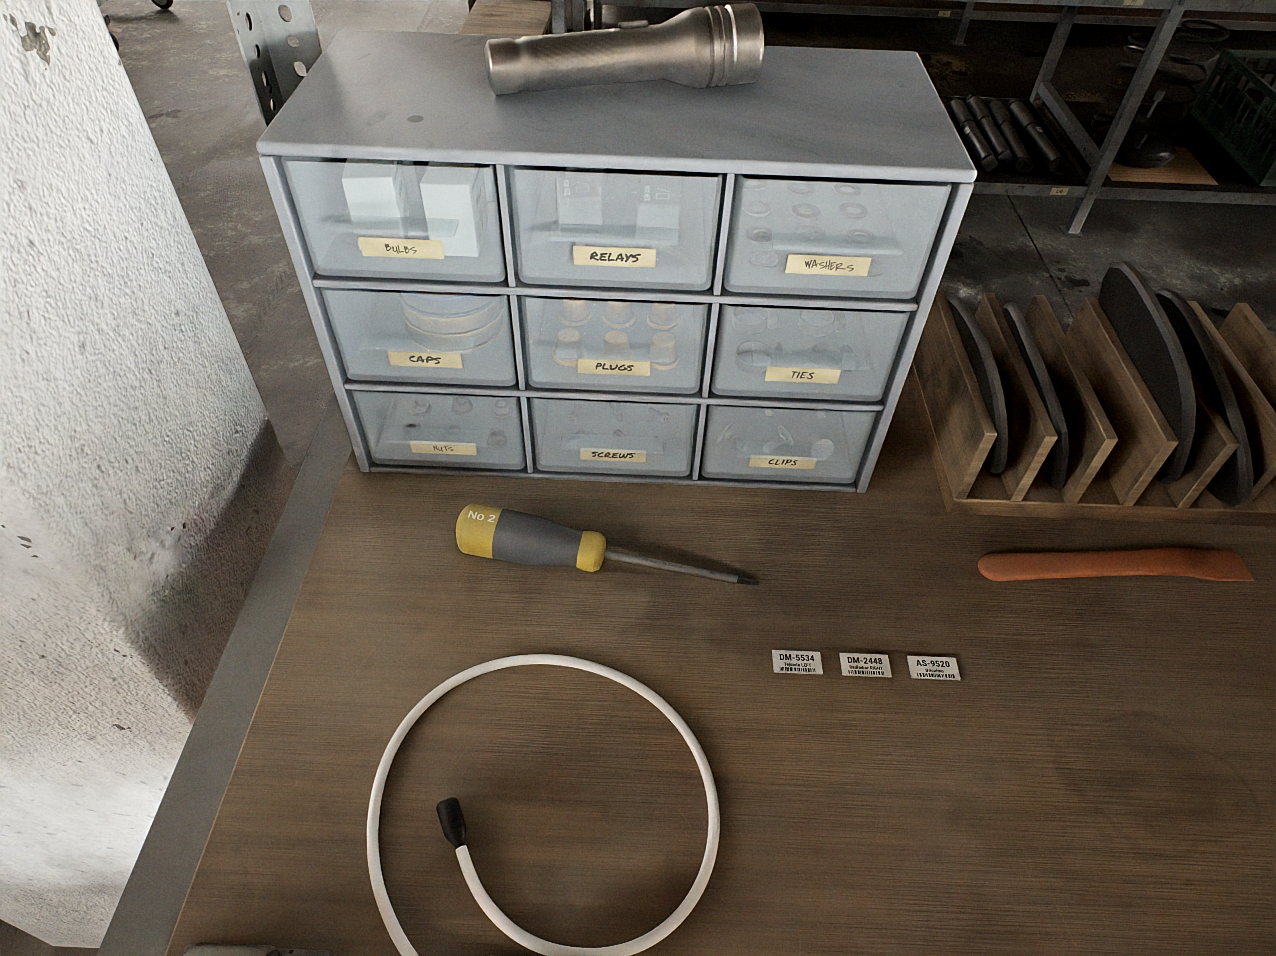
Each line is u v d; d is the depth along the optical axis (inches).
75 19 18.44
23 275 17.22
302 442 75.31
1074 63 139.70
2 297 16.68
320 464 26.85
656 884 17.83
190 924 17.10
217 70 129.53
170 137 114.22
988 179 98.82
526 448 24.78
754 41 19.21
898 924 17.42
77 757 27.23
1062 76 135.86
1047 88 110.01
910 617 22.59
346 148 17.95
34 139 17.37
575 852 18.24
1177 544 24.54
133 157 20.72
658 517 24.77
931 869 18.18
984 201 107.70
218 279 92.01
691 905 17.36
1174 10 83.79
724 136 18.64
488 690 20.82
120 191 20.26
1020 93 130.91
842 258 19.53
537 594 22.81
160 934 17.59
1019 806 19.16
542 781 19.29
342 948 16.87
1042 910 17.67
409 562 23.43
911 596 23.06
